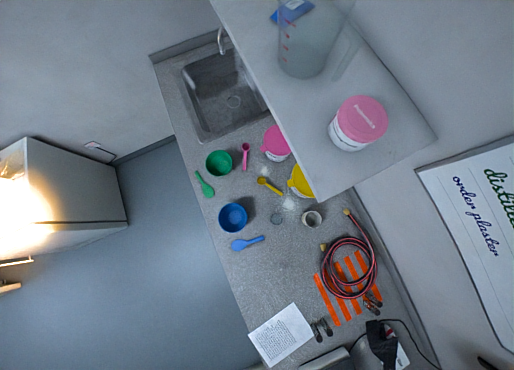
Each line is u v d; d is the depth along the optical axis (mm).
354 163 342
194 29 959
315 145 353
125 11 738
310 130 361
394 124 362
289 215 796
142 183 1752
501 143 238
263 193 823
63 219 1037
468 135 294
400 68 373
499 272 289
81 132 1225
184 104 950
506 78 209
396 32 344
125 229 1638
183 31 943
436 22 268
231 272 738
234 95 1153
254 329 679
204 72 1117
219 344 1380
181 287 1505
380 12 355
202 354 1359
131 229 1638
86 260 1562
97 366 1311
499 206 267
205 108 1134
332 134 341
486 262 313
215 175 781
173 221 1654
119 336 1390
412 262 573
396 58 371
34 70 744
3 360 1293
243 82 1180
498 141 242
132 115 1318
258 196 820
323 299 702
